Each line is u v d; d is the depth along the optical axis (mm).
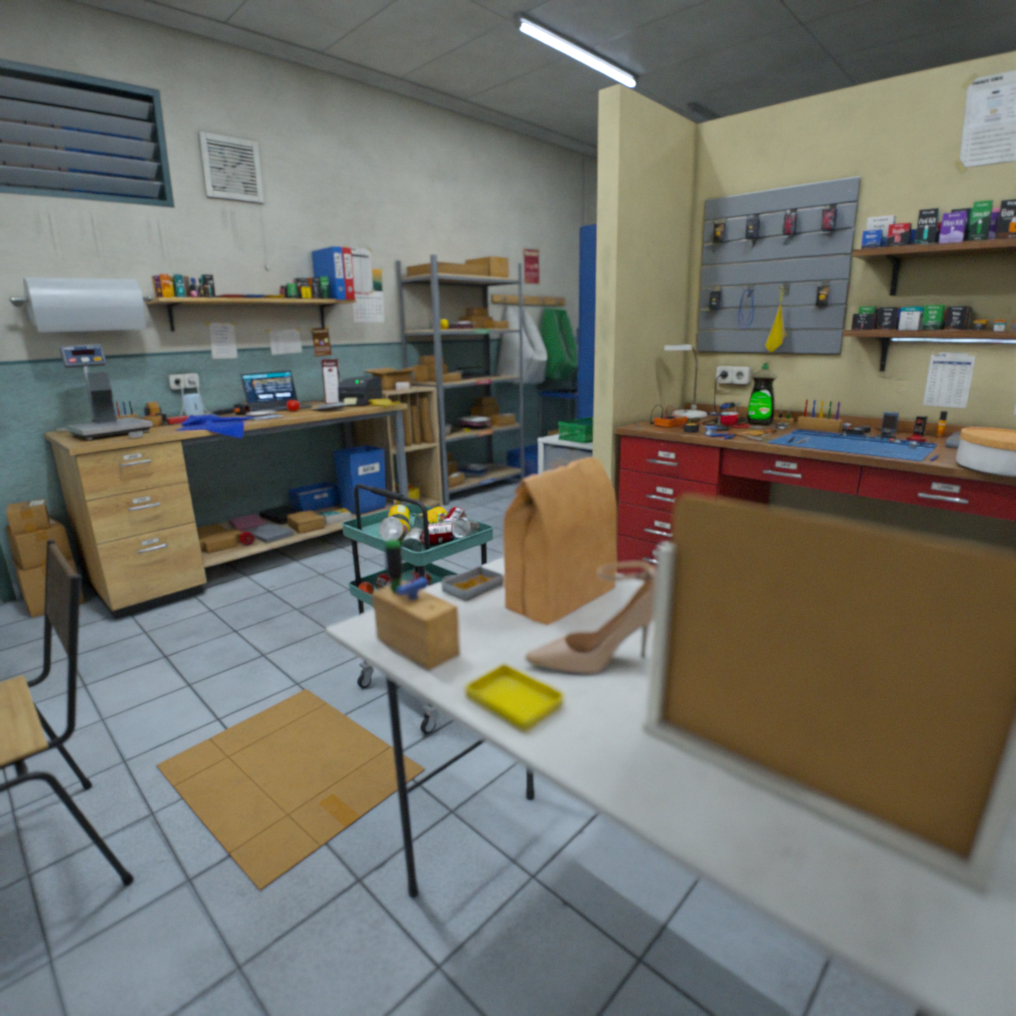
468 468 4751
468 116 4384
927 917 519
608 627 989
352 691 2122
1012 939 491
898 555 547
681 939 1204
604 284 2420
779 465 2113
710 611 707
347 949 1199
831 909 534
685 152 2579
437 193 4323
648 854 1418
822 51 3472
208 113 3122
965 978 462
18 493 2843
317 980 1135
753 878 572
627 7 3008
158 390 3231
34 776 1158
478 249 4715
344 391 3522
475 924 1252
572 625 1099
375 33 3228
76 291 2664
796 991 1087
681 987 1108
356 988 1121
